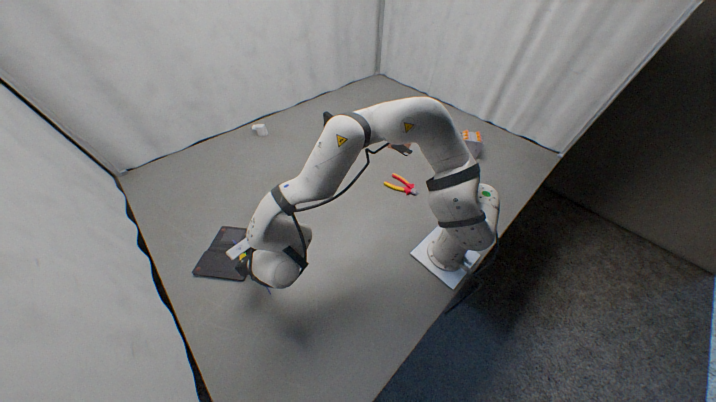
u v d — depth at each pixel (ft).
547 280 5.200
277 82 4.070
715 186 4.674
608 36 2.811
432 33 4.231
